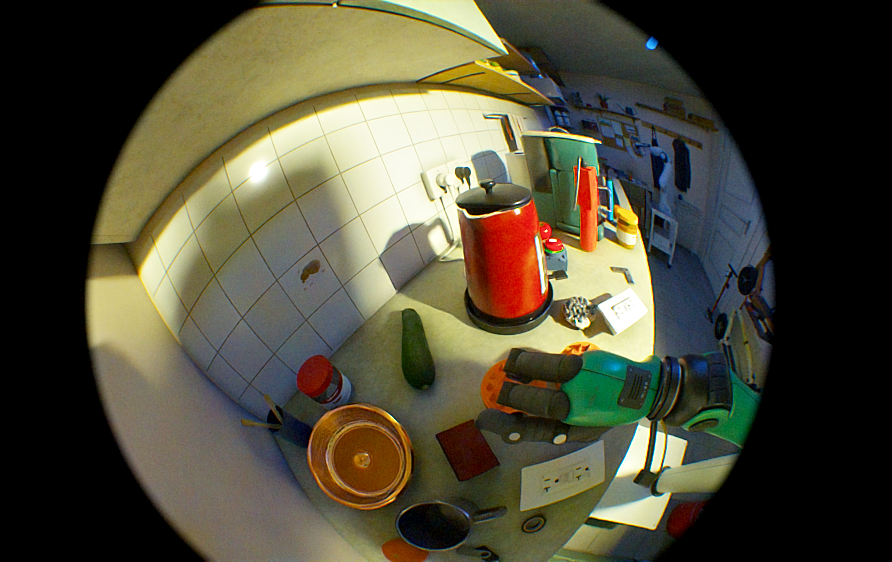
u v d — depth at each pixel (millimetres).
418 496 206
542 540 80
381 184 443
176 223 106
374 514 182
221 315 250
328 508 185
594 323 320
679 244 1126
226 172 169
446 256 620
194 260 173
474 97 528
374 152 396
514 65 500
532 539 89
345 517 173
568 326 341
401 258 550
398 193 483
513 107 732
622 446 139
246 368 307
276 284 340
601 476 109
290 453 284
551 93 699
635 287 321
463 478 183
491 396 243
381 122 369
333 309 451
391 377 385
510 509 153
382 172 432
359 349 459
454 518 161
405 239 542
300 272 374
